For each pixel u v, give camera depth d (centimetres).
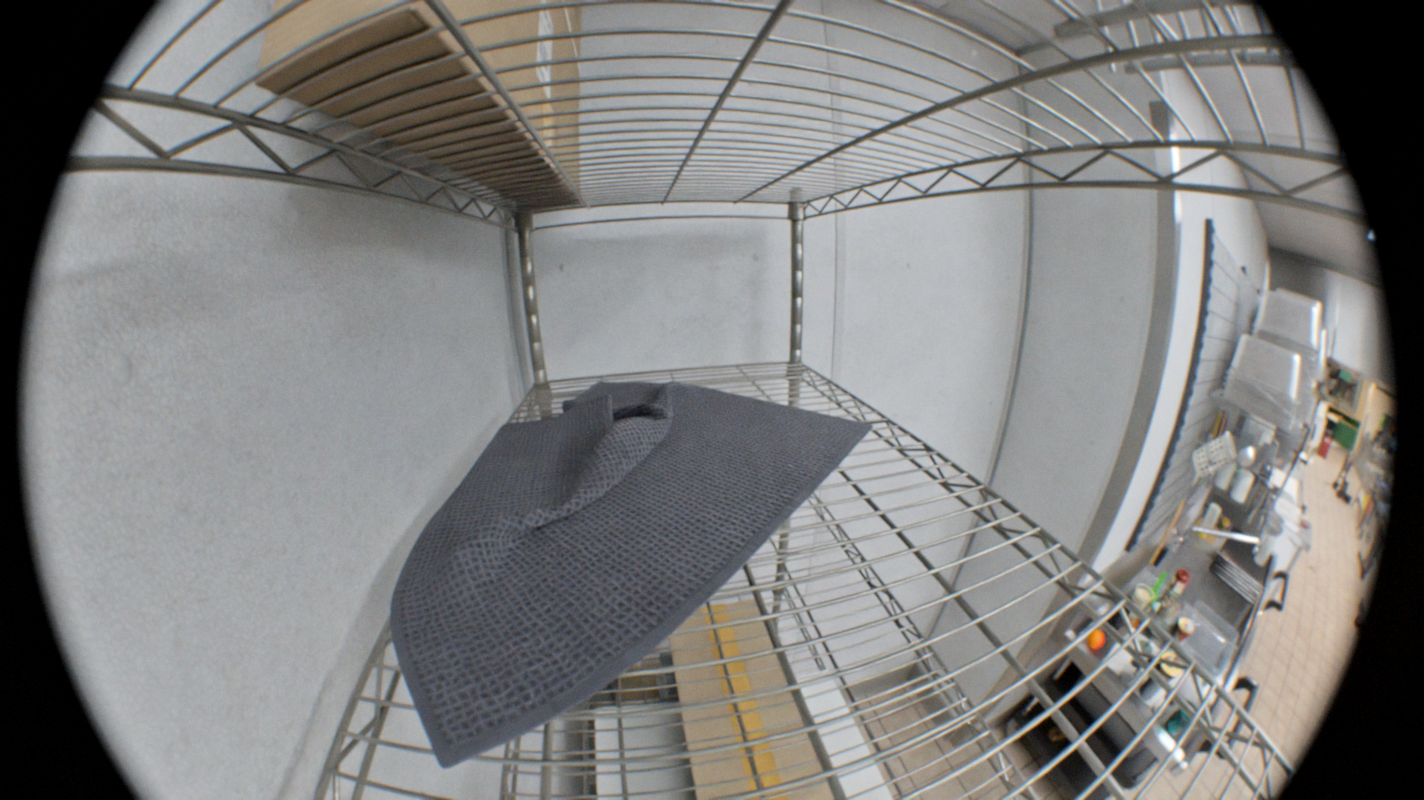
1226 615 64.0
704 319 85.5
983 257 91.6
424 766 22.2
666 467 39.4
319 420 21.8
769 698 56.8
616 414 50.4
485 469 39.0
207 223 9.1
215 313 11.1
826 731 58.5
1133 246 57.1
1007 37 61.9
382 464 30.3
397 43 8.3
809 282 86.5
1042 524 97.5
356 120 13.2
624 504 33.4
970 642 126.1
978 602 124.8
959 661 130.9
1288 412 32.3
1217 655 44.4
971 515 127.6
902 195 82.1
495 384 65.6
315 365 21.4
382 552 27.9
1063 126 65.0
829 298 88.6
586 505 33.3
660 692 92.5
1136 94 38.3
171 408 8.1
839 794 11.6
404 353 35.7
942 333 97.5
